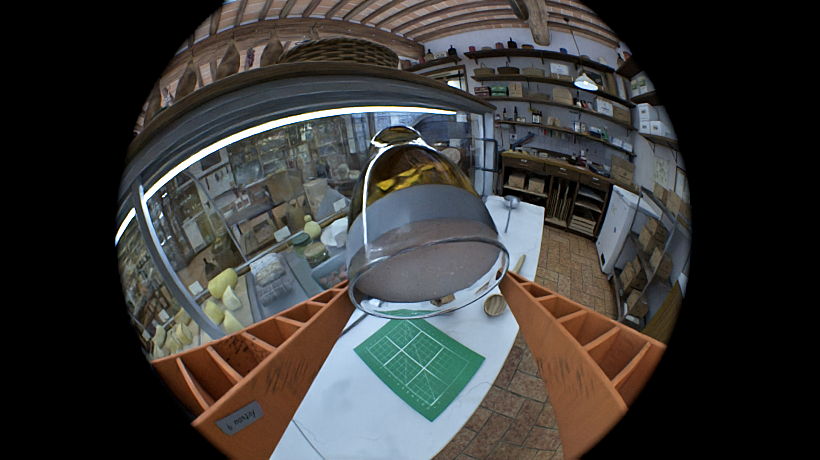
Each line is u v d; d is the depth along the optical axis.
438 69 2.392
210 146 0.149
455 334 0.270
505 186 2.216
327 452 0.088
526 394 0.561
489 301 0.307
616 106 0.634
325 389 0.191
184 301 0.079
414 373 0.216
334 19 1.025
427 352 0.246
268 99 0.115
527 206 0.647
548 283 1.237
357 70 0.161
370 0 0.778
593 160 1.459
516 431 0.368
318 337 0.052
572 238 1.667
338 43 0.169
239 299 0.414
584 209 1.794
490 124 0.607
